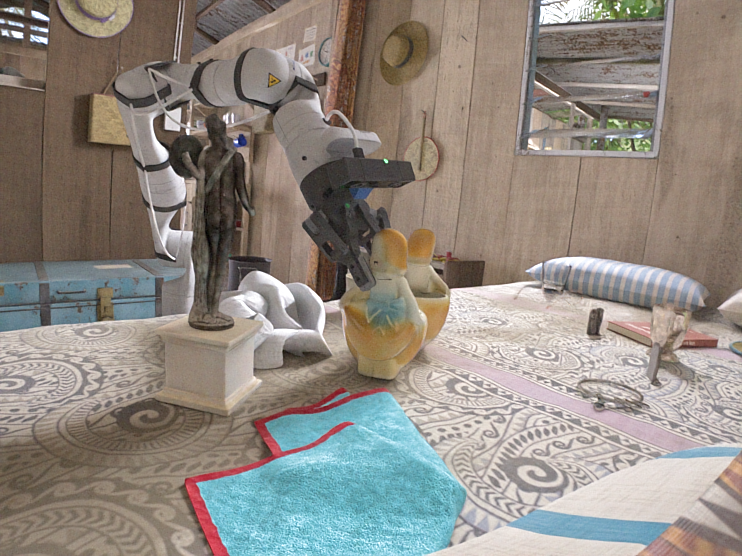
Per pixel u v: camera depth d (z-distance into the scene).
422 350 0.653
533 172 1.953
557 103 6.384
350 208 0.529
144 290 1.690
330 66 2.756
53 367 0.450
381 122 2.660
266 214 3.746
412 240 0.627
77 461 0.296
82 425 0.349
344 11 2.571
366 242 0.561
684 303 1.112
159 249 0.993
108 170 1.994
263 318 0.523
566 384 0.562
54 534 0.228
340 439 0.342
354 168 0.462
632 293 1.214
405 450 0.318
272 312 0.583
